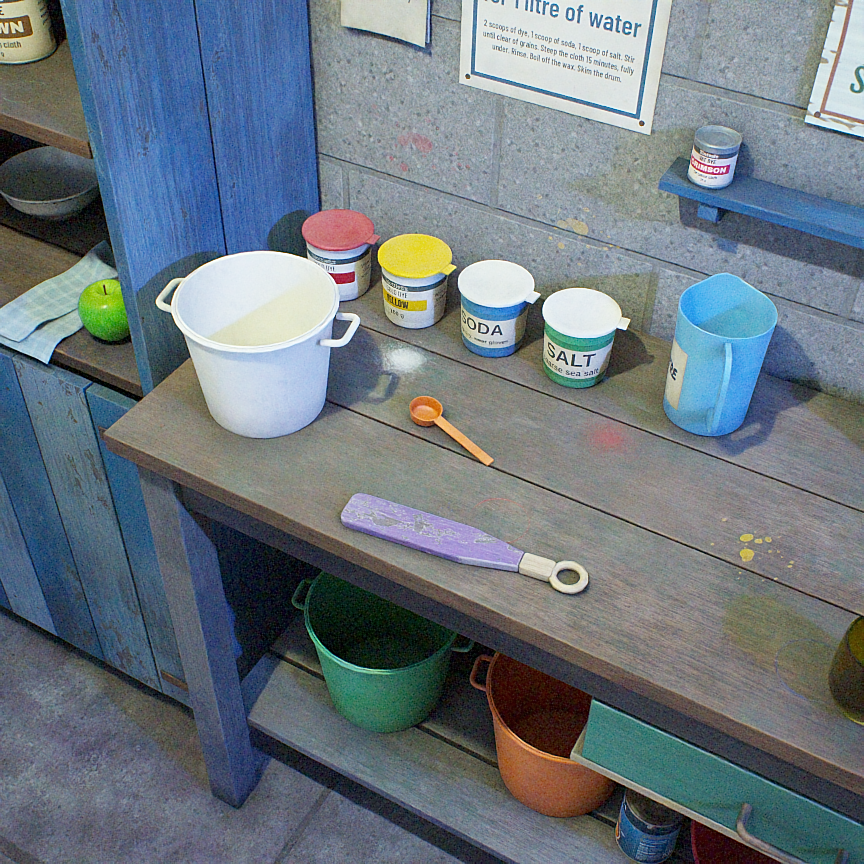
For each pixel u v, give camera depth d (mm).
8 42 1306
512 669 1686
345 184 1587
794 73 1179
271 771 1930
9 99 1267
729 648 1106
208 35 1276
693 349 1252
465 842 1844
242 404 1264
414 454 1295
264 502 1237
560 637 1112
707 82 1232
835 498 1257
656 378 1401
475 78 1374
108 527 1667
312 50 1474
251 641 1937
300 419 1306
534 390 1385
